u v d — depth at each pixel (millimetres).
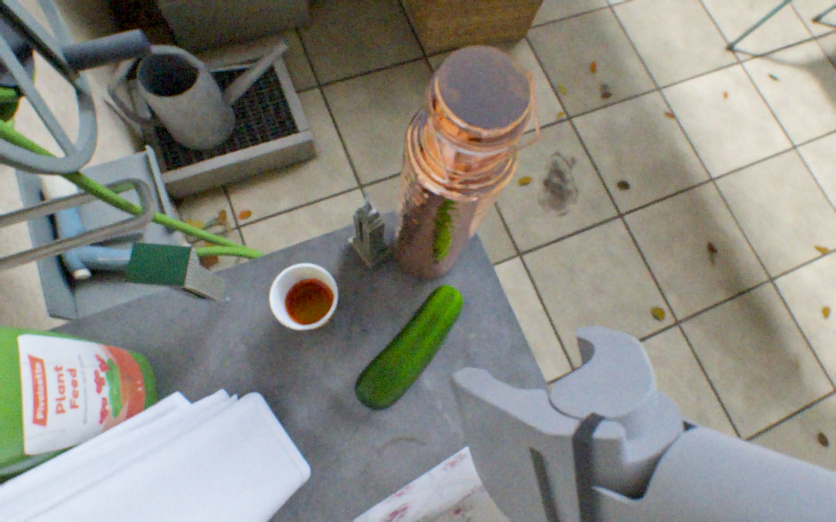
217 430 345
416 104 1497
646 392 183
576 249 1426
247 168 1305
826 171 1622
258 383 427
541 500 196
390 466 422
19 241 585
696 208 1517
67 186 658
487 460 232
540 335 1339
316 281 438
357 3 1575
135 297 658
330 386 434
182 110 1086
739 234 1511
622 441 162
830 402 1391
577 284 1395
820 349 1434
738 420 1342
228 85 1317
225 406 395
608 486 169
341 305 456
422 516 314
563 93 1577
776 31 1775
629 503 158
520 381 457
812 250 1528
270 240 1317
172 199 1301
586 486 167
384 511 367
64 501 245
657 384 1341
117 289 658
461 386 241
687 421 191
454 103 210
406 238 377
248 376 428
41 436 263
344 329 450
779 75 1716
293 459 387
